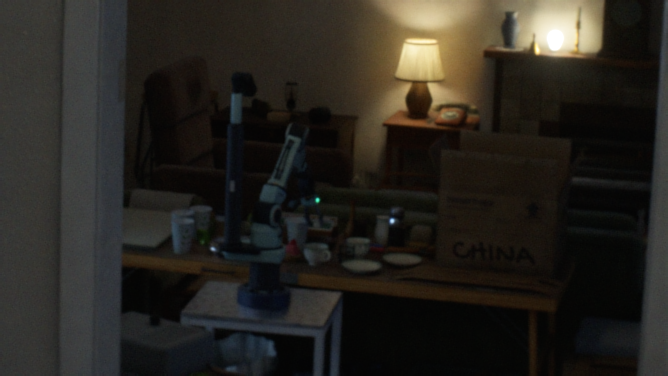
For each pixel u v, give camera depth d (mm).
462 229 5858
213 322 5411
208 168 8031
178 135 8161
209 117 8619
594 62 8925
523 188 5775
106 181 3101
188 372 4112
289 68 9890
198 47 10015
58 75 3067
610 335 5882
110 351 3179
